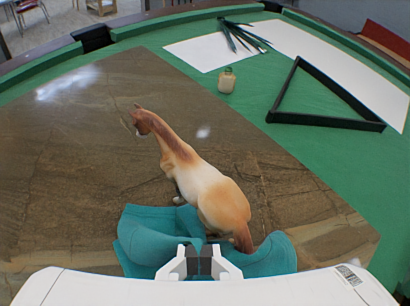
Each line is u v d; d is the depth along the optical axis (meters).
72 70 0.559
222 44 0.696
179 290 0.095
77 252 0.267
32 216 0.289
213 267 0.135
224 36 0.745
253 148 0.412
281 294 0.090
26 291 0.077
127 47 0.652
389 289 0.242
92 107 0.457
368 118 0.498
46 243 0.267
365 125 0.460
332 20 2.331
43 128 0.410
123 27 0.678
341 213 0.333
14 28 3.052
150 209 0.317
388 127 0.503
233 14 0.949
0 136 0.386
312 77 0.613
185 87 0.519
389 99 0.606
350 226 0.318
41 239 0.269
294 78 0.595
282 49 0.721
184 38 0.711
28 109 0.446
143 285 0.097
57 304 0.075
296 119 0.451
